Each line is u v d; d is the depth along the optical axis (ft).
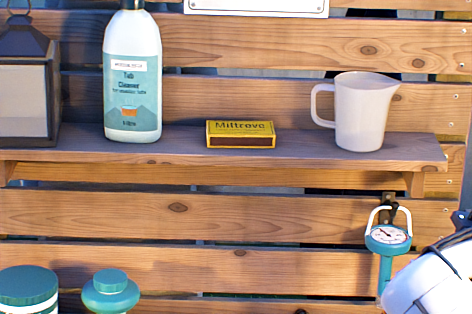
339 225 6.246
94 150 5.609
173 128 5.934
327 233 6.268
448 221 6.234
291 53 5.815
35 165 6.091
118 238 6.637
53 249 6.318
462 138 6.089
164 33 5.769
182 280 6.403
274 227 6.252
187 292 6.789
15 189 6.157
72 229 6.259
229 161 5.613
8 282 5.993
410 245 6.073
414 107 5.943
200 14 5.732
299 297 12.359
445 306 3.558
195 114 5.962
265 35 5.773
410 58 5.825
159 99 5.662
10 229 6.260
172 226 6.250
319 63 5.838
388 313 3.706
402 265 6.359
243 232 6.266
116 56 5.517
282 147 5.726
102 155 5.600
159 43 5.554
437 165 5.621
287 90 5.903
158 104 5.660
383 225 6.211
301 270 6.374
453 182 6.132
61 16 5.731
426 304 3.577
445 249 3.749
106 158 5.607
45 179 6.128
